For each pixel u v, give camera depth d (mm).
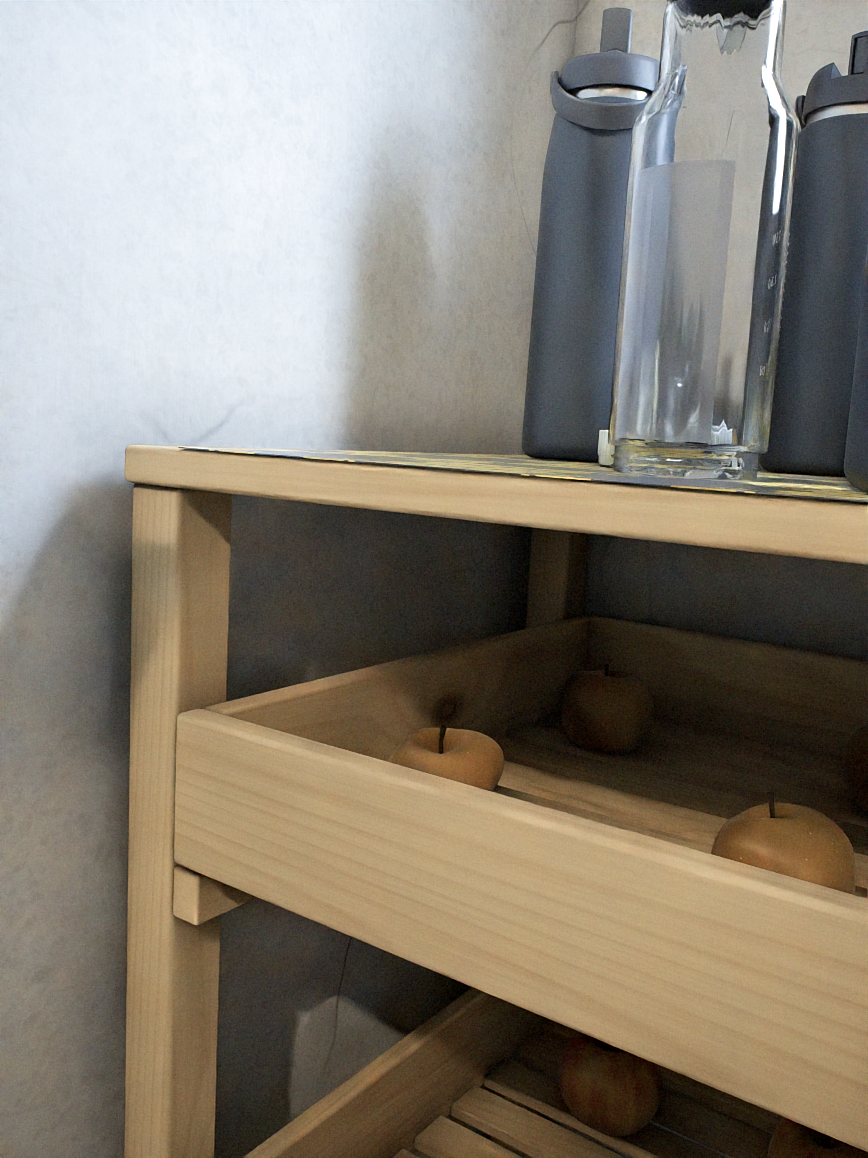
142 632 500
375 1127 645
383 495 402
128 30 481
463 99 704
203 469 459
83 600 502
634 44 783
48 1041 521
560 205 602
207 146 526
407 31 648
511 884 382
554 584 810
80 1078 541
